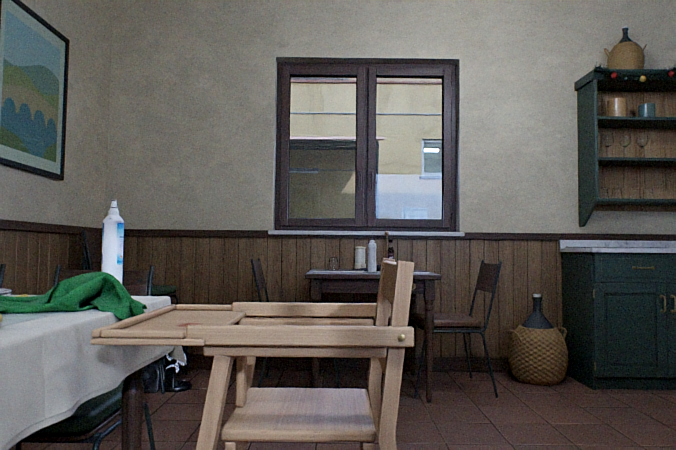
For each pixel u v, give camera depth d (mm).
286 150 4043
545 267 3909
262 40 3990
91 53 3672
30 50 2927
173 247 3915
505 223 3924
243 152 3948
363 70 4074
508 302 3895
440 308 3895
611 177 3928
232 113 3963
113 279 1191
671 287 3402
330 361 3859
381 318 1252
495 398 3179
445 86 4068
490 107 3966
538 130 3958
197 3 4004
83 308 1144
